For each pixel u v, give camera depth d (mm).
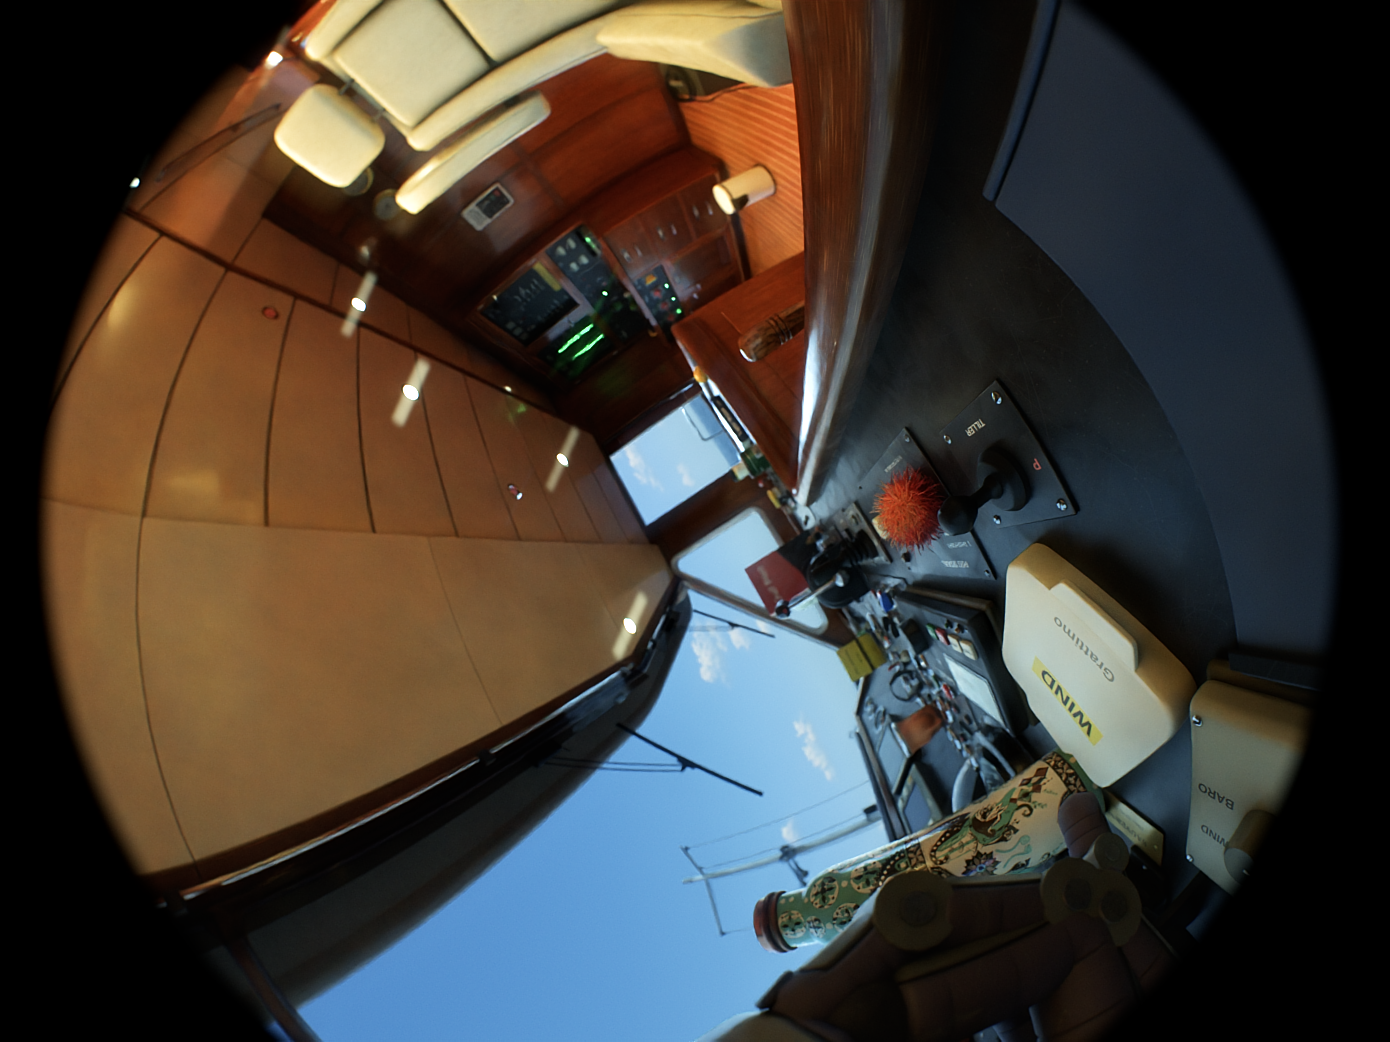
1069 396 79
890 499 231
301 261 836
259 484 532
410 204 526
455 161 469
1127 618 80
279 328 665
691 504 2767
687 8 212
